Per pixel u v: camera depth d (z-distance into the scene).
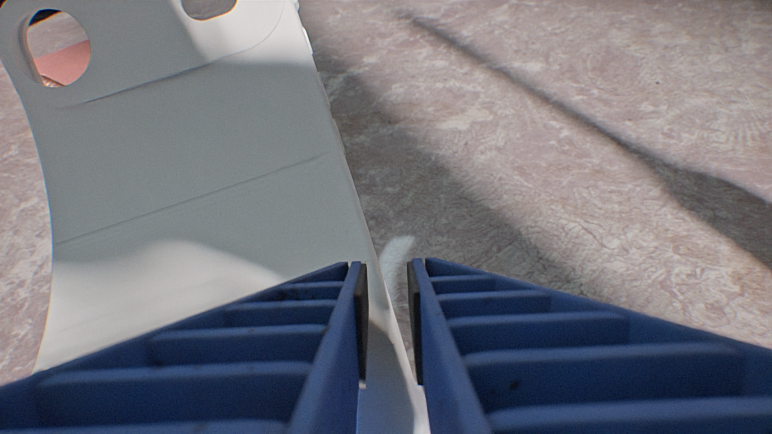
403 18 0.560
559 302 0.068
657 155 0.323
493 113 0.388
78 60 0.568
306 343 0.058
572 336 0.058
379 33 0.537
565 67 0.426
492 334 0.058
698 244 0.264
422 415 0.077
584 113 0.370
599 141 0.343
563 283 0.258
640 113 0.361
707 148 0.322
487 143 0.359
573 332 0.058
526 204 0.306
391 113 0.409
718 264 0.253
